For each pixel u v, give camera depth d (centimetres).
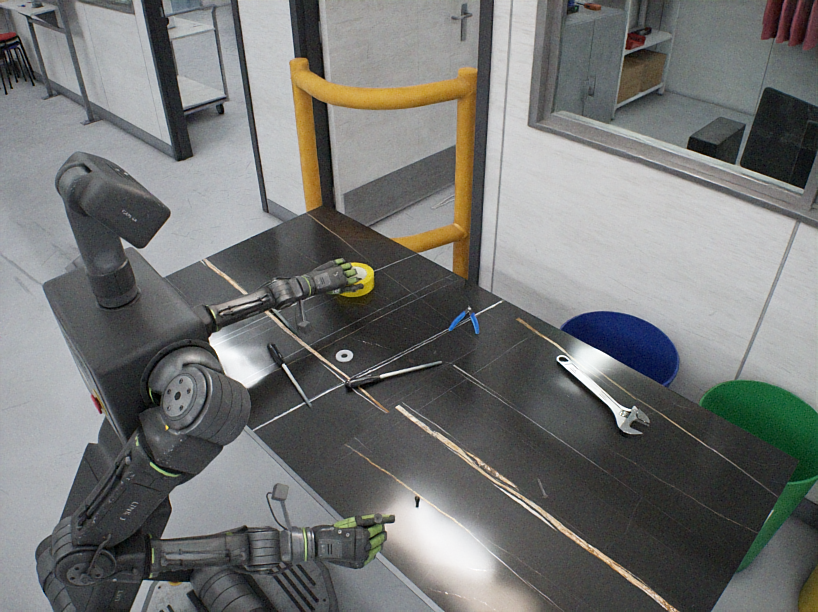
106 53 442.2
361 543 103.8
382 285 182.2
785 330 171.5
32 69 602.6
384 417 141.2
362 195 334.7
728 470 127.0
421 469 129.4
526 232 228.1
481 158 225.7
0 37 561.4
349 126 306.8
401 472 128.8
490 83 208.6
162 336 83.6
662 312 200.6
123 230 77.8
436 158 366.9
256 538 100.9
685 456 130.5
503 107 209.5
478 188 233.7
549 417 140.5
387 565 114.1
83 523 82.7
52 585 108.5
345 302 175.9
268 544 101.1
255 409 143.3
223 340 163.1
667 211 183.1
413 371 153.2
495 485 125.9
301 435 137.0
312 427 138.9
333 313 171.9
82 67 494.7
